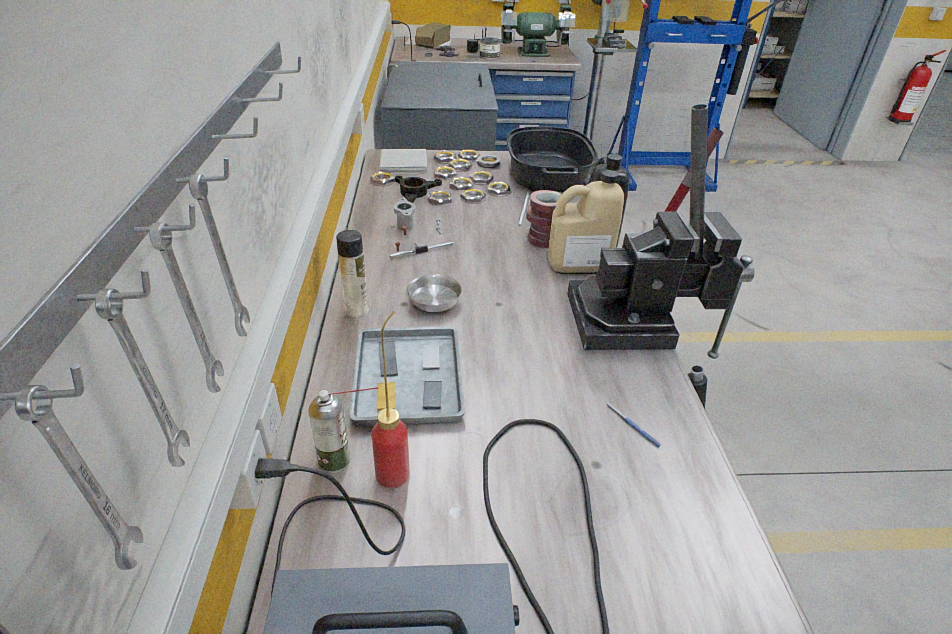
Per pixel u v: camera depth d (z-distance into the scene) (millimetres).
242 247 955
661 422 1328
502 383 1410
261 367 921
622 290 1515
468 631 764
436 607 788
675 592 1013
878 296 3341
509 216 2090
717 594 1013
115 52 582
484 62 3741
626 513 1135
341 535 1077
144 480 636
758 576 1042
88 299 511
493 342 1531
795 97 5504
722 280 1495
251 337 970
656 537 1096
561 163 2473
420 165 2343
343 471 1190
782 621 980
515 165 2267
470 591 807
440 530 1092
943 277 3529
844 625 1852
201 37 793
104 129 562
